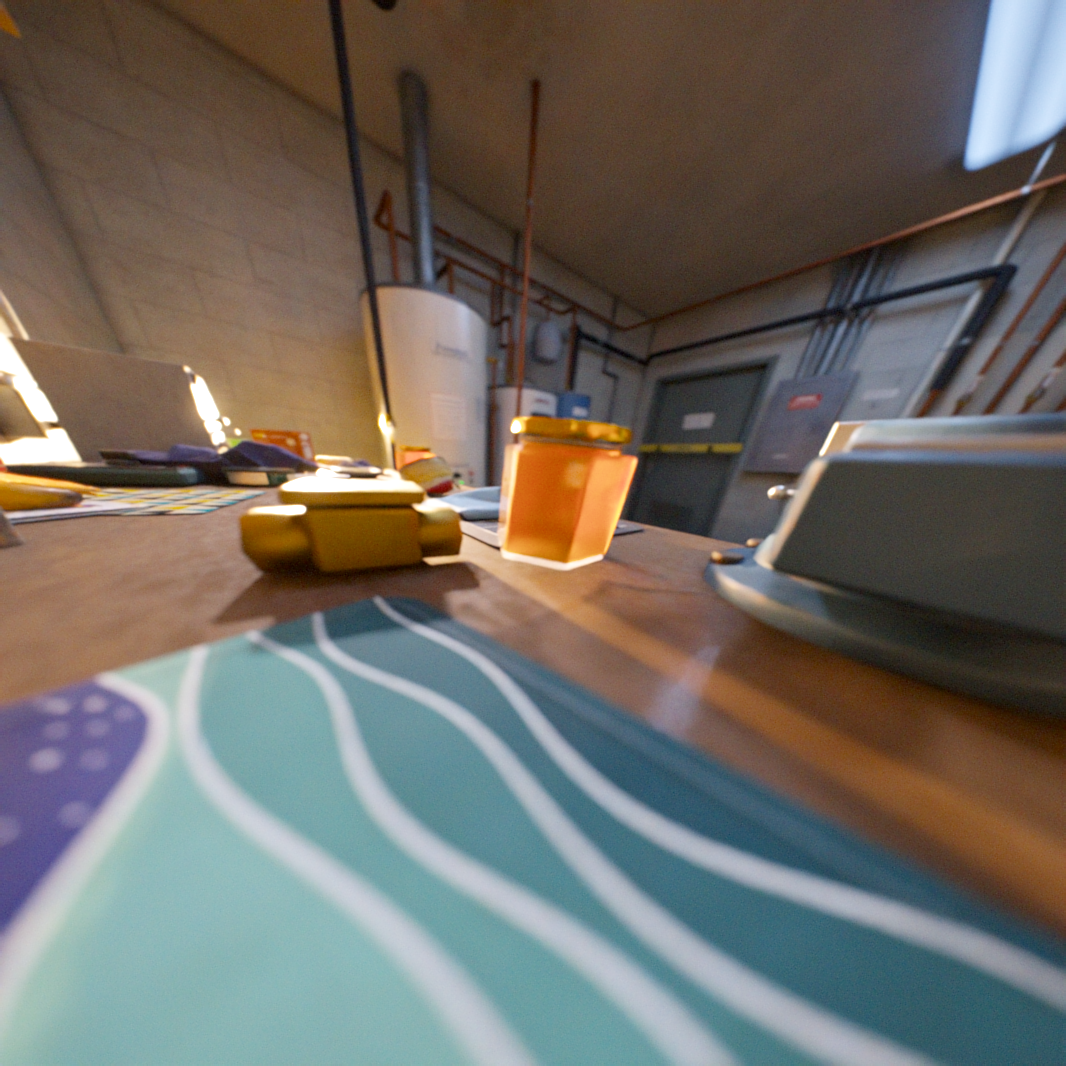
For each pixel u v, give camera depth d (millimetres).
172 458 457
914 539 82
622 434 140
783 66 1006
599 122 1202
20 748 54
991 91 988
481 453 1676
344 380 1608
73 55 910
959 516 75
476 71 1067
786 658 99
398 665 81
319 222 1334
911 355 1748
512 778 54
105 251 1064
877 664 97
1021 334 1476
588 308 2320
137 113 1001
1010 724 77
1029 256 1428
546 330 1874
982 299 1543
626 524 306
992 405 1552
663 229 1715
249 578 135
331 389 1591
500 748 59
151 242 1110
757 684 86
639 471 3282
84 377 483
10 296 672
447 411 1420
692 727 70
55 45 890
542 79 1078
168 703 65
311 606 114
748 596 131
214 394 1352
